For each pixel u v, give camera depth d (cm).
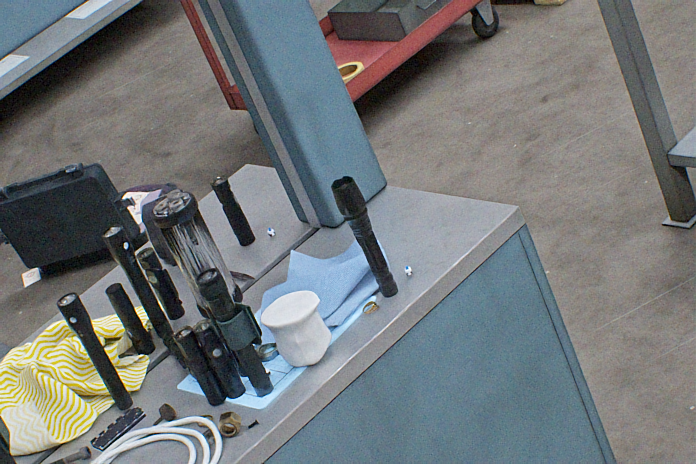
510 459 231.7
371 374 211.8
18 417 223.1
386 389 213.9
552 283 362.5
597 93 432.4
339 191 209.8
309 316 208.2
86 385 222.2
